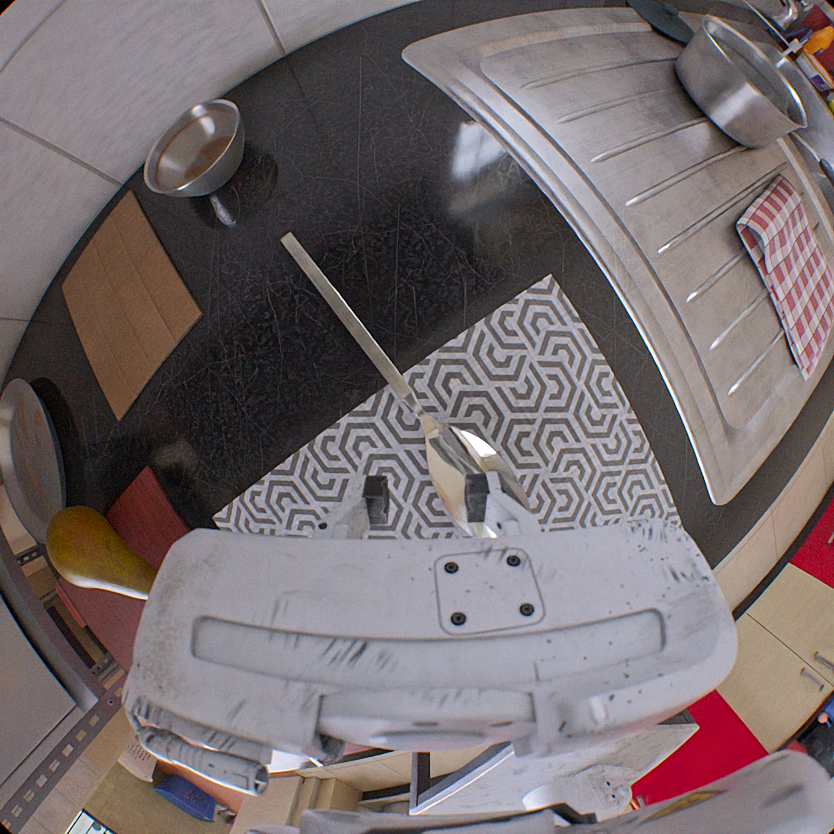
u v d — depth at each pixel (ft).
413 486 0.770
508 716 0.193
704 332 0.734
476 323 0.730
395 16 0.619
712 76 0.466
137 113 0.501
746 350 0.735
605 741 0.224
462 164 0.692
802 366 0.709
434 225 0.712
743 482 0.750
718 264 0.710
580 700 0.188
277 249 0.721
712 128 0.645
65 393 0.767
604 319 0.727
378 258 0.722
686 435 0.752
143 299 0.723
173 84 0.500
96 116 0.400
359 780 4.378
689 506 0.772
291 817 3.306
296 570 0.345
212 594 0.309
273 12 0.451
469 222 0.709
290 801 3.684
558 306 0.723
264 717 0.204
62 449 0.788
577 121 0.677
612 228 0.694
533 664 0.254
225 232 0.715
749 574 3.794
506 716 0.192
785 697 1.758
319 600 0.314
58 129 0.329
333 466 0.768
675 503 0.772
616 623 0.275
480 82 0.651
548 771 1.073
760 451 0.743
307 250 0.721
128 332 0.733
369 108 0.674
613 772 1.058
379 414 0.754
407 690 0.203
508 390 0.744
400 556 0.362
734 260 0.697
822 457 3.560
